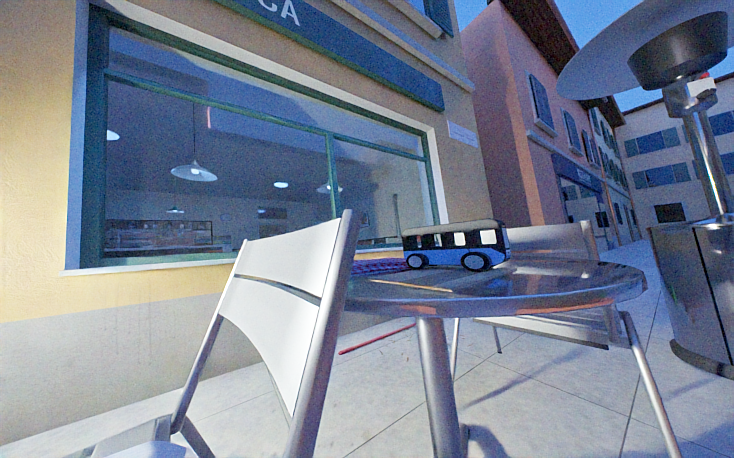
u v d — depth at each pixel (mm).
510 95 4411
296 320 183
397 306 183
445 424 404
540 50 5937
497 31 4576
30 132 843
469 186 2675
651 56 990
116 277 910
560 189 4830
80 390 814
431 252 355
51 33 914
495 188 4712
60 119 891
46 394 772
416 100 2327
